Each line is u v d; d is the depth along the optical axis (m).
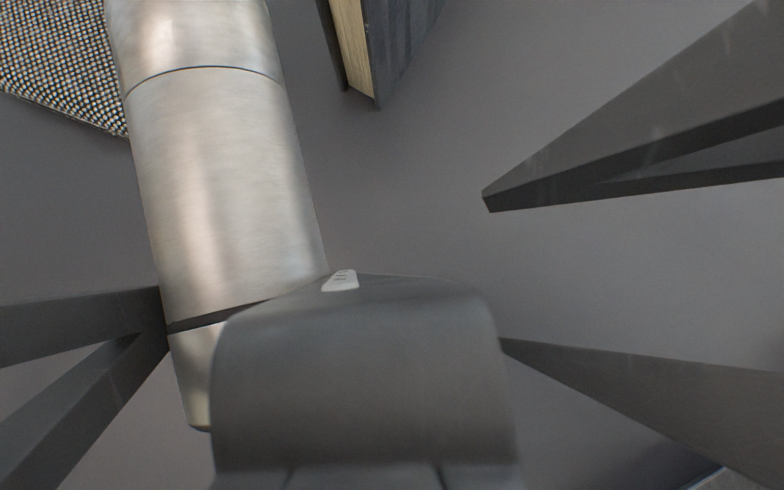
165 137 0.084
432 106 0.307
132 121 0.088
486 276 0.279
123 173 0.306
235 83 0.088
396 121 0.306
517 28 0.319
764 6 0.053
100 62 0.286
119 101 0.283
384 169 0.298
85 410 0.076
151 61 0.085
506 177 0.074
